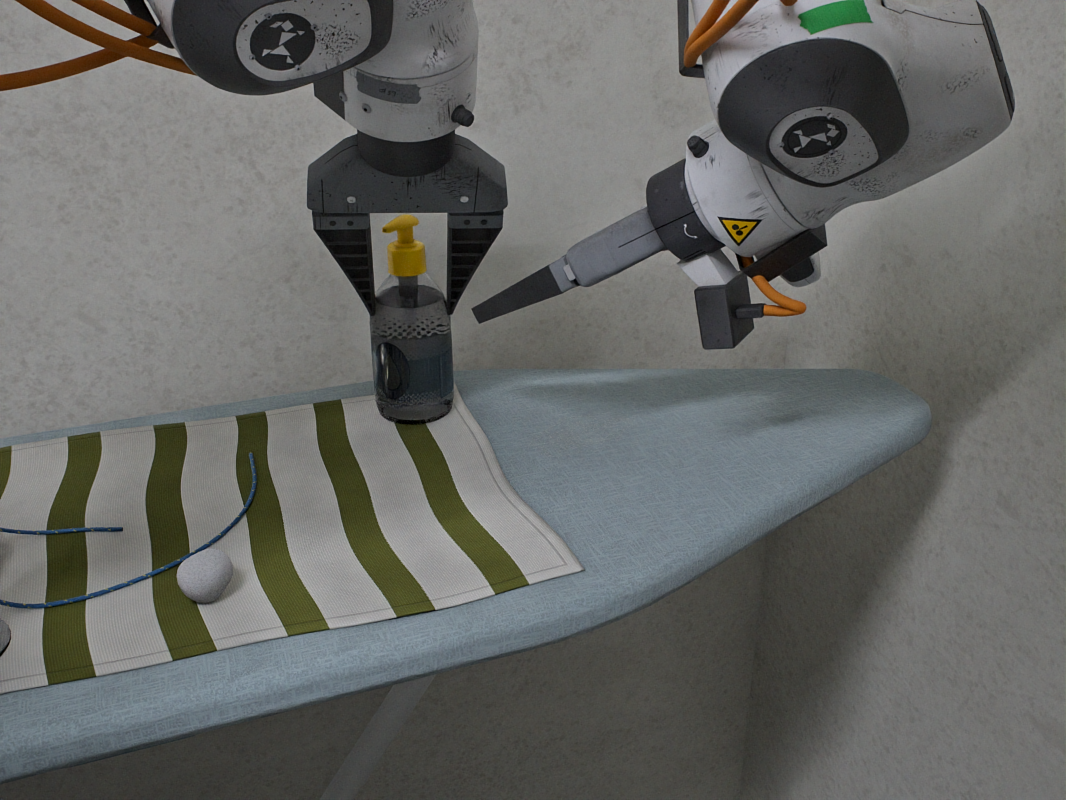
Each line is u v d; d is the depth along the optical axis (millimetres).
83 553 676
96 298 897
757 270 663
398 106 604
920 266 954
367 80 593
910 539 1030
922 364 972
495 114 955
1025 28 802
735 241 643
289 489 747
